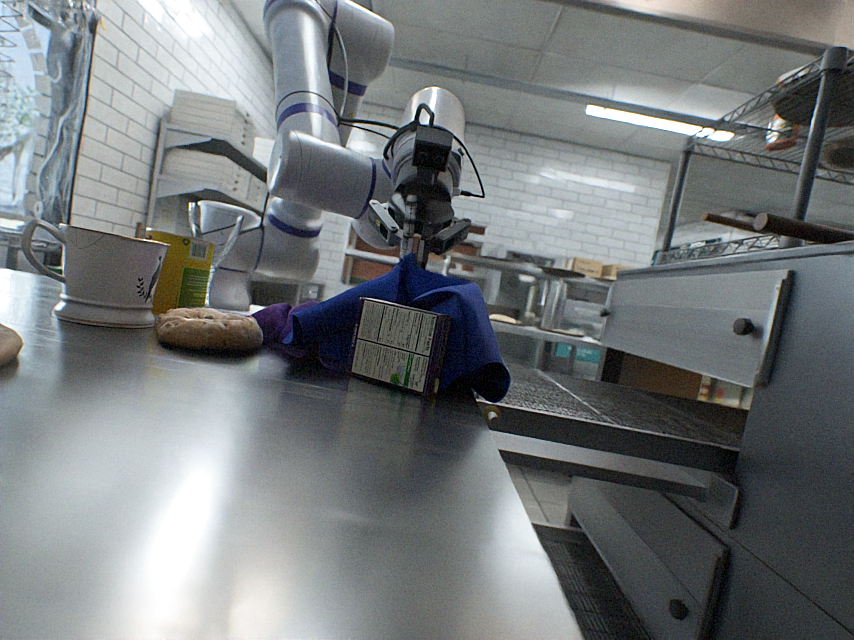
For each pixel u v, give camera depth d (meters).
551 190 4.955
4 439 0.177
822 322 0.700
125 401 0.243
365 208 0.698
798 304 0.751
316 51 0.824
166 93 2.911
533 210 4.964
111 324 0.427
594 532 1.294
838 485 0.626
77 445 0.183
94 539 0.130
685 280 1.080
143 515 0.145
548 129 4.694
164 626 0.105
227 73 3.596
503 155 4.927
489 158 4.928
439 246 0.517
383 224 0.515
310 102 0.707
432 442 0.272
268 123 4.535
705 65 3.127
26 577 0.111
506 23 3.084
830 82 0.879
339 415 0.290
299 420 0.266
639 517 1.085
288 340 0.446
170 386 0.283
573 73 3.547
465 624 0.124
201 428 0.226
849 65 0.937
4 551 0.118
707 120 3.633
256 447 0.215
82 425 0.203
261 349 0.461
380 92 4.573
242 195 3.260
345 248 4.731
